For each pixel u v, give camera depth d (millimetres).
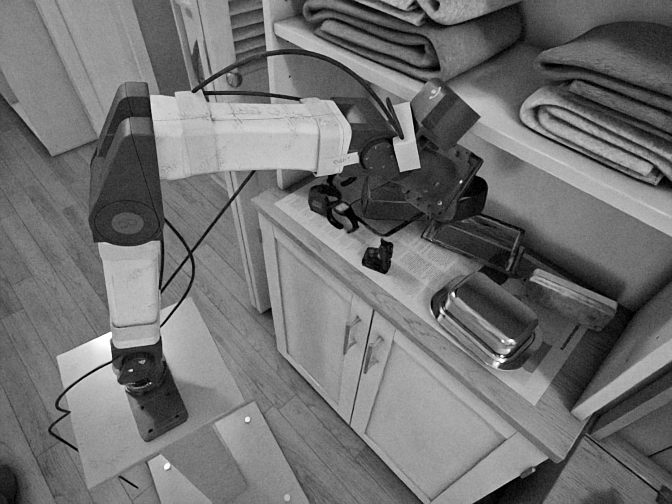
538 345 684
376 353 882
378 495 1255
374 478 1286
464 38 530
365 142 409
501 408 633
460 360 682
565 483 866
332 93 868
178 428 610
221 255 1854
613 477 877
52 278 1740
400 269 803
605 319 703
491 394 646
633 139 413
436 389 785
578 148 451
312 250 829
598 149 436
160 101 357
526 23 636
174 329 717
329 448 1339
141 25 2091
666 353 463
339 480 1279
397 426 1033
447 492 1000
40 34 1924
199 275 1777
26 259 1801
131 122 322
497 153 793
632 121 402
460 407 754
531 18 627
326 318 1003
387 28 559
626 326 732
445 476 975
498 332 645
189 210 2036
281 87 762
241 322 1634
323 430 1375
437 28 512
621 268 730
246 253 1388
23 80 1982
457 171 536
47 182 2137
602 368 651
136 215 367
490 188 848
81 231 1920
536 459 650
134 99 350
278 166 407
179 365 674
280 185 939
